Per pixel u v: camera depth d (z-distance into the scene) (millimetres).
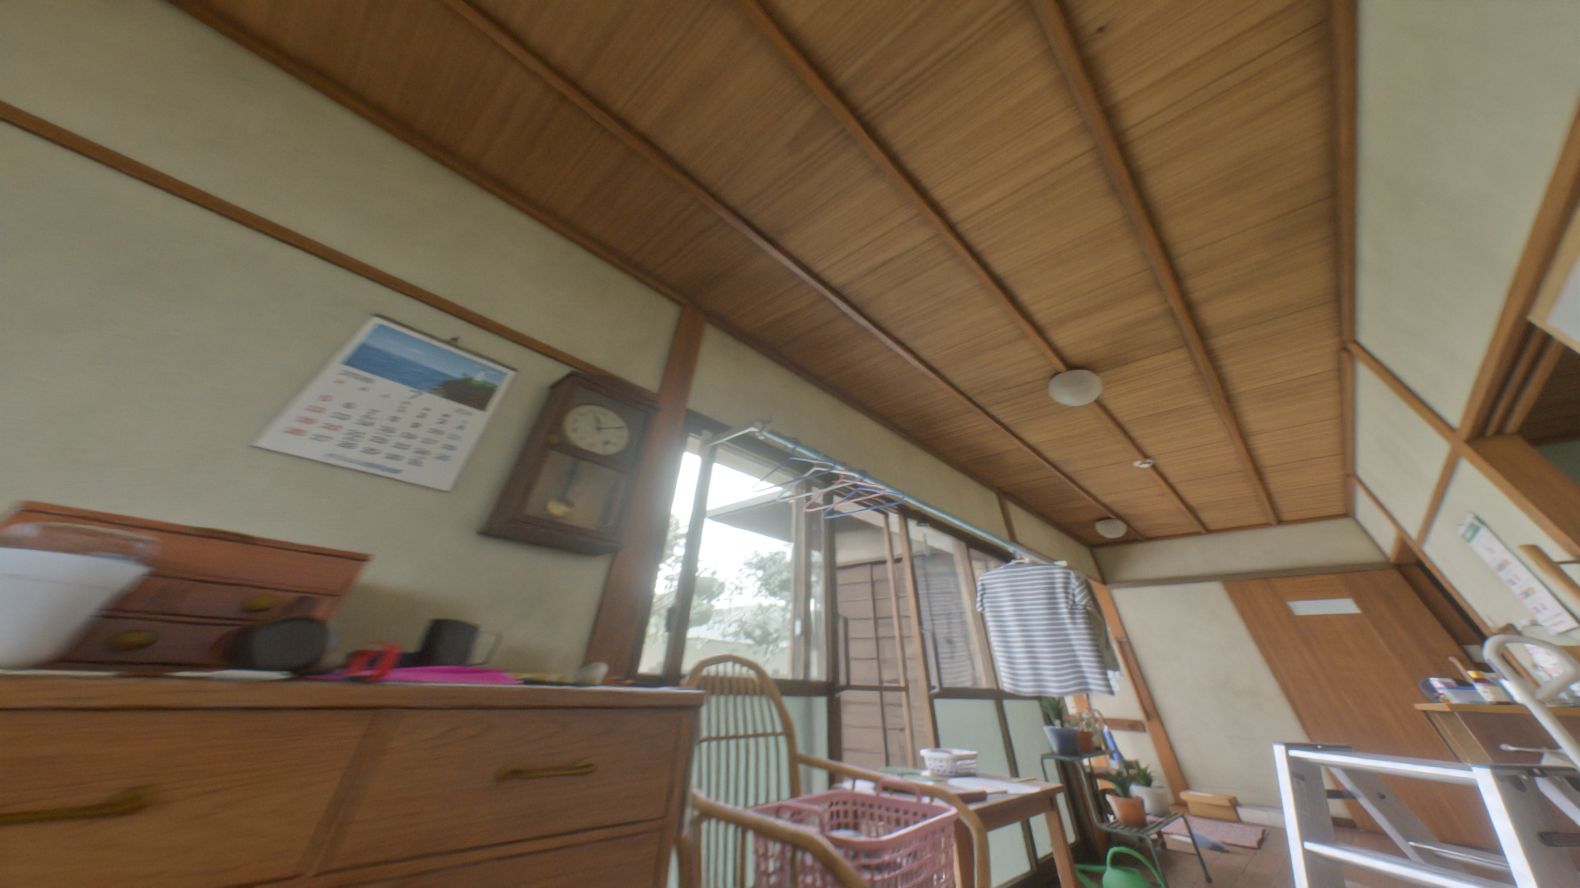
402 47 1235
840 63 1232
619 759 653
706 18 1158
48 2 979
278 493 895
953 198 1560
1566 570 1606
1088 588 2459
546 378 1403
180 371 876
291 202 1132
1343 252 1658
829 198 1574
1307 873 1119
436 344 1218
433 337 1218
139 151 975
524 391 1336
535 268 1554
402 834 486
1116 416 2739
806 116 1349
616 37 1198
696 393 1831
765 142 1418
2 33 910
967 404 2626
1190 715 3987
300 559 677
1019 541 3647
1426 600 3501
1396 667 3407
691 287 1953
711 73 1263
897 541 4067
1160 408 2647
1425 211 1245
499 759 565
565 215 1670
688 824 956
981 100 1296
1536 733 1564
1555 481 1532
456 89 1320
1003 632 2473
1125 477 3493
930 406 2713
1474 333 1344
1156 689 4202
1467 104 968
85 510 561
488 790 546
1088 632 2240
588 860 581
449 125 1406
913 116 1339
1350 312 1898
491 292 1401
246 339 962
